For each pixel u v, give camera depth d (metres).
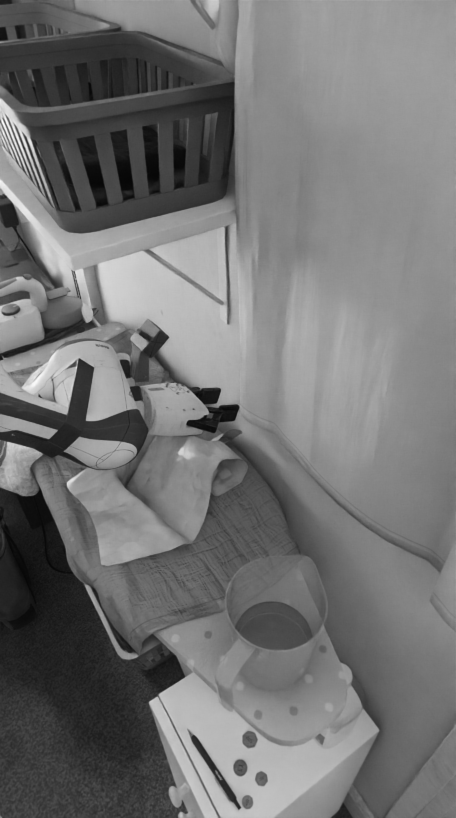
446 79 0.341
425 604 0.717
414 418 0.507
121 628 0.832
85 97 0.832
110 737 1.449
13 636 1.653
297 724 0.678
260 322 0.660
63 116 0.497
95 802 1.348
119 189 0.581
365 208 0.441
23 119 0.495
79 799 1.353
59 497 0.930
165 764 1.375
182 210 0.636
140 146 0.559
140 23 0.766
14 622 1.575
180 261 0.962
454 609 0.543
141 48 0.761
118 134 0.705
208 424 0.881
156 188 0.635
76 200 0.608
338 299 0.515
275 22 0.454
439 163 0.366
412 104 0.368
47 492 0.943
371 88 0.391
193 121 0.569
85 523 0.900
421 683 0.808
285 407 0.716
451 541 0.573
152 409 0.843
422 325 0.441
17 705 1.512
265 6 0.454
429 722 0.834
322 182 0.471
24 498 1.766
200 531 0.886
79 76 0.808
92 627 1.669
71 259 0.563
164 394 0.886
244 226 0.599
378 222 0.435
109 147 0.544
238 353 0.906
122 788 1.367
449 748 0.774
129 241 0.587
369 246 0.454
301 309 0.594
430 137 0.365
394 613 0.796
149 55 0.746
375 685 0.950
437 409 0.486
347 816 1.317
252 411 0.777
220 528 0.889
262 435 0.950
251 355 0.709
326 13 0.401
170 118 0.554
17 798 1.359
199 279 0.924
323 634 0.760
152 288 1.134
